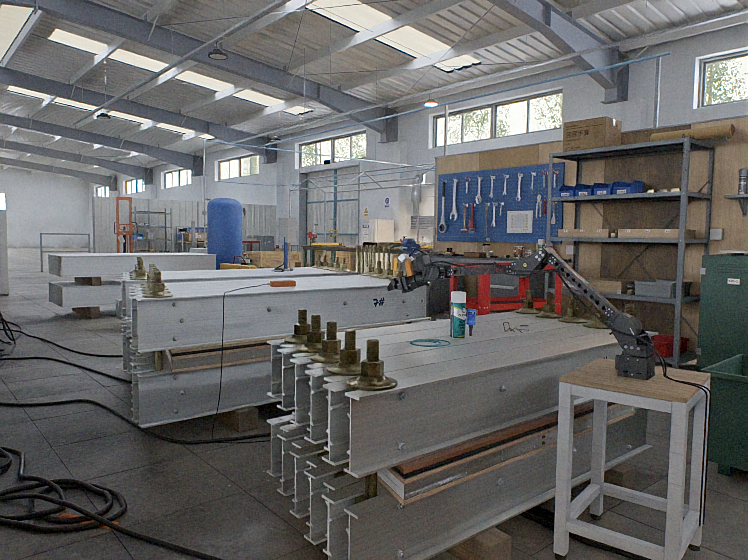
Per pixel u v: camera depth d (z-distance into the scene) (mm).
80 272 6821
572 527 1801
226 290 3136
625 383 1731
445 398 1704
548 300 2976
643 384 1722
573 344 2215
